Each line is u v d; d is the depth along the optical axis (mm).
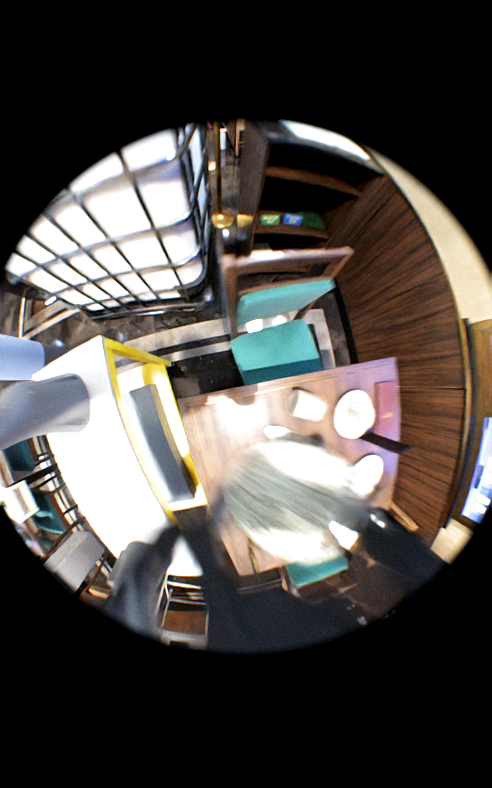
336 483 68
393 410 479
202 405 408
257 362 696
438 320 473
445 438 507
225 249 1116
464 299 323
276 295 386
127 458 408
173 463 816
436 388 556
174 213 359
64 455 372
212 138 978
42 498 544
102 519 394
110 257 452
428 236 347
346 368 456
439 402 543
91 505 388
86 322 988
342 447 465
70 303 644
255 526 74
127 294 739
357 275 906
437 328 490
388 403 473
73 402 327
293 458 78
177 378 1113
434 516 492
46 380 271
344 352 1269
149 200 273
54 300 910
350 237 804
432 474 566
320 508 67
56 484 958
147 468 458
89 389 386
